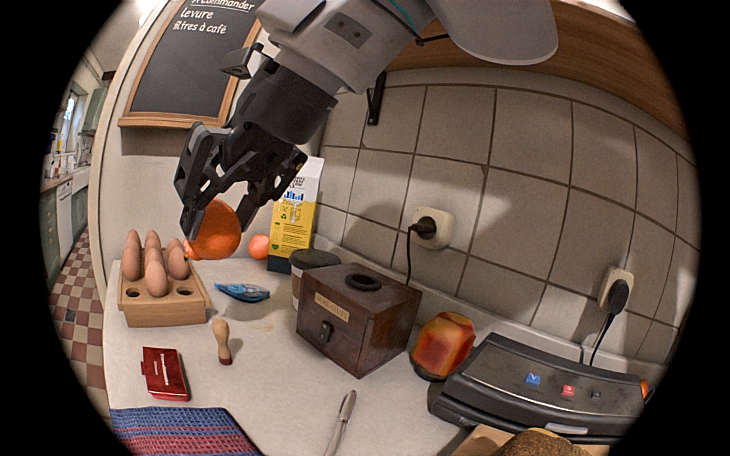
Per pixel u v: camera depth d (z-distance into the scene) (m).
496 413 0.178
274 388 0.237
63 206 0.590
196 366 0.214
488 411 0.185
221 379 0.215
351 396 0.244
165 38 0.264
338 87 0.185
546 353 0.256
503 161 0.383
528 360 0.240
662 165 0.131
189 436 0.093
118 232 0.337
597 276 0.262
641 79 0.085
